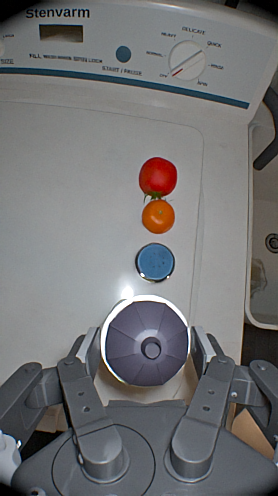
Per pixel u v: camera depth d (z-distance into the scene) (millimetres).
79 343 142
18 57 359
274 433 87
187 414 77
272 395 90
